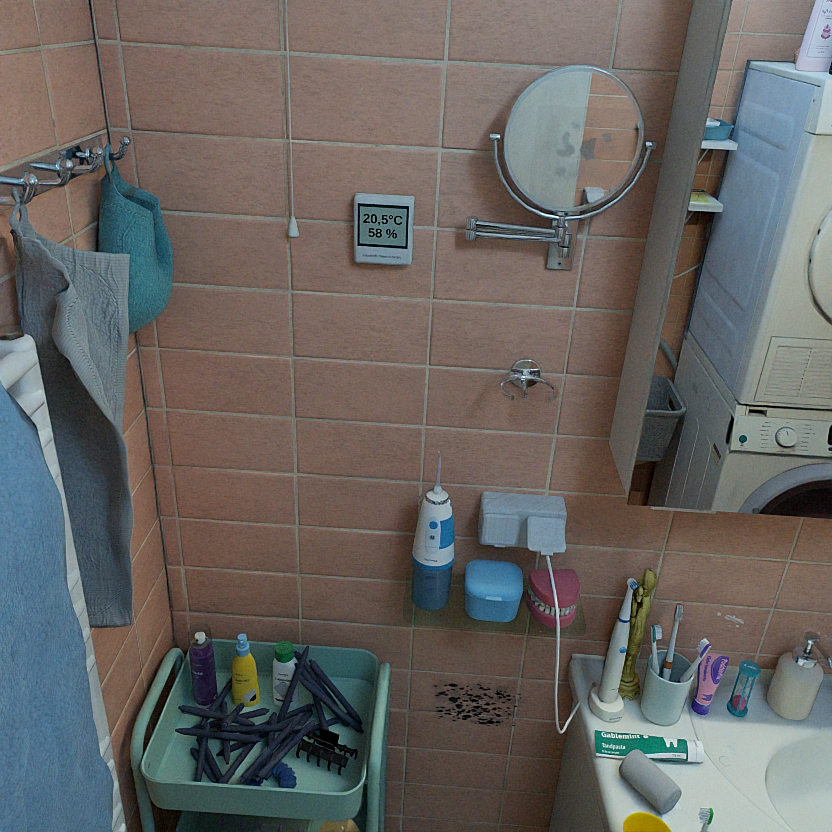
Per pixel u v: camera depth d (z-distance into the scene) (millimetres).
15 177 825
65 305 793
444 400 1206
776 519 1274
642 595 1248
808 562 1311
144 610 1297
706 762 1246
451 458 1253
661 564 1329
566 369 1172
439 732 1543
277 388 1212
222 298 1149
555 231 1020
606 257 1090
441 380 1191
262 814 1218
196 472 1291
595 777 1238
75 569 838
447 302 1134
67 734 738
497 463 1253
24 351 710
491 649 1437
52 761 725
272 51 993
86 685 789
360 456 1261
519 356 1165
